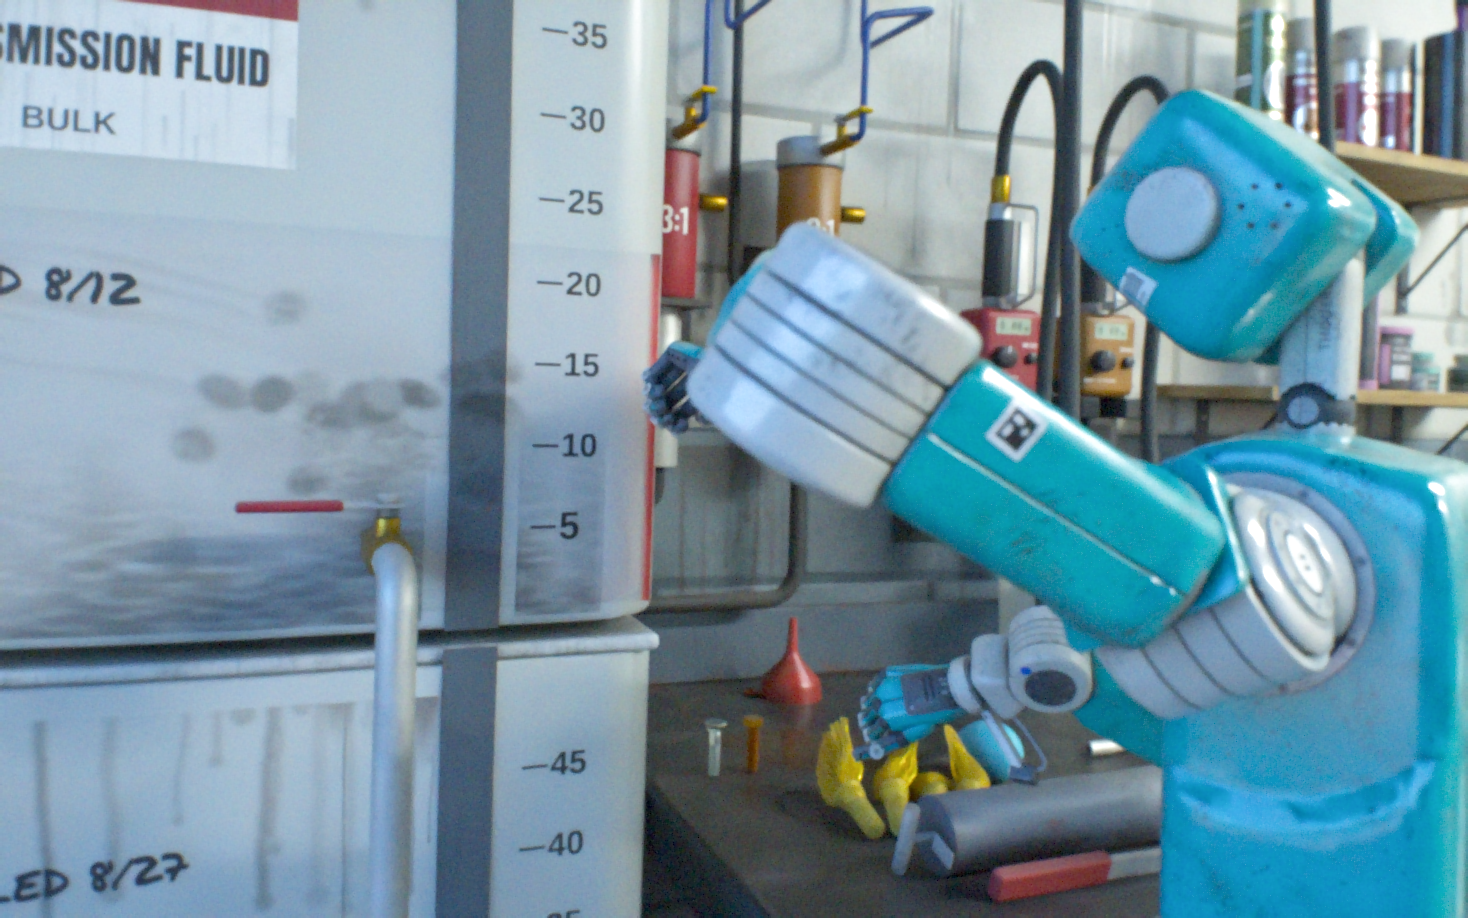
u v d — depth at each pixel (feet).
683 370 2.341
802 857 2.986
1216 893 1.797
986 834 2.852
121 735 2.224
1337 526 1.704
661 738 3.909
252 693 2.307
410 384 2.389
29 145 2.122
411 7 2.359
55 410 2.160
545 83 2.463
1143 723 2.684
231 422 2.271
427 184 2.384
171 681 2.269
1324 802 1.714
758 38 4.684
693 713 4.206
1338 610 1.632
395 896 2.002
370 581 2.378
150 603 2.233
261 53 2.259
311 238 2.308
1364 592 1.679
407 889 2.025
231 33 2.238
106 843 2.221
